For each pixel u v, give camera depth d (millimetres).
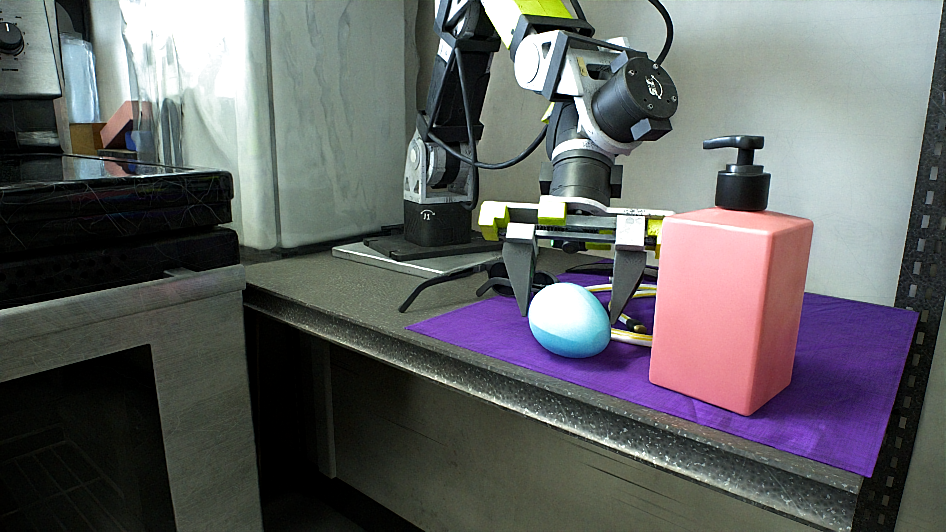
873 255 665
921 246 634
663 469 388
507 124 964
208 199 604
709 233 389
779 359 408
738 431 373
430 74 1052
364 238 864
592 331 454
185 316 613
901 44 614
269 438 1668
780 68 694
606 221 499
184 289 548
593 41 506
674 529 891
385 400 1297
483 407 1108
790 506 341
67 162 747
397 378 1257
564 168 517
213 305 635
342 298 648
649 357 492
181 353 615
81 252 526
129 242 560
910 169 629
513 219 540
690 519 871
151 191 559
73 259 520
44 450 967
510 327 561
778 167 715
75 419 946
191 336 621
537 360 484
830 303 647
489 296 663
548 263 822
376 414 1327
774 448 355
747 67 718
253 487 710
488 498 1141
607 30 826
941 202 598
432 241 808
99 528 981
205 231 619
